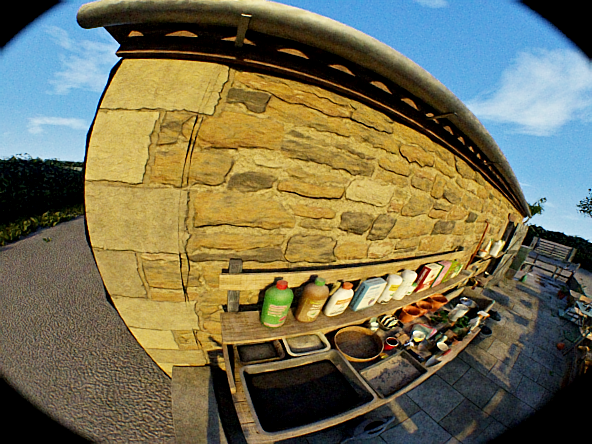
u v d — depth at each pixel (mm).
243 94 424
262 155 514
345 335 880
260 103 456
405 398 635
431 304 1115
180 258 523
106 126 316
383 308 685
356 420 476
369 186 664
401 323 960
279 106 475
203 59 326
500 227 1815
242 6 151
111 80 270
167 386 639
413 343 763
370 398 348
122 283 459
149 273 486
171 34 233
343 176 626
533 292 2097
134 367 708
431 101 450
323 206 635
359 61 340
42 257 1481
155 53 257
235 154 490
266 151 515
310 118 515
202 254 544
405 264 805
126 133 347
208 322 633
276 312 491
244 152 495
